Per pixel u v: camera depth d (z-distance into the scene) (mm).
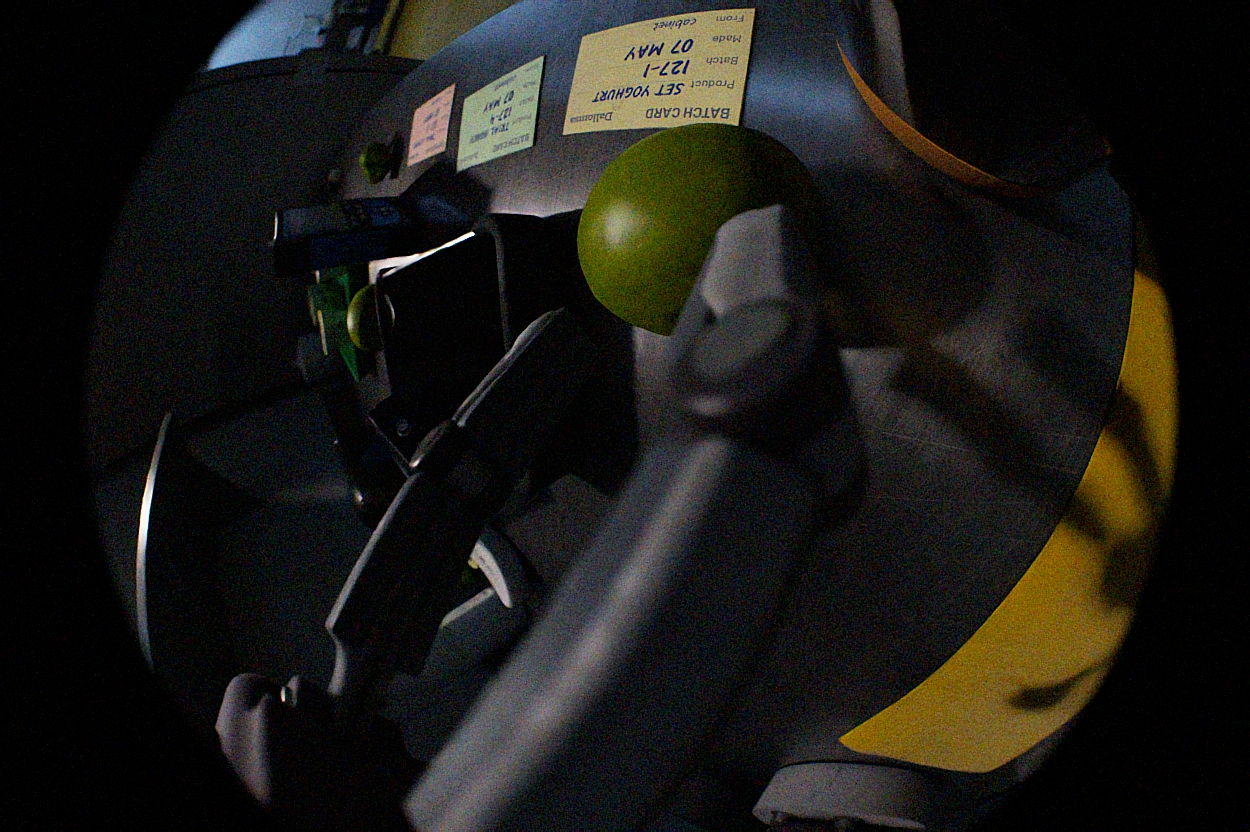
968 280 71
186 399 457
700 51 91
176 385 416
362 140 338
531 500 254
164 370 367
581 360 78
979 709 76
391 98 254
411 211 261
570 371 76
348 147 398
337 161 468
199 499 327
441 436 55
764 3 68
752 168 58
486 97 163
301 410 775
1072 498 53
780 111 88
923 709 100
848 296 98
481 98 166
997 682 71
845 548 121
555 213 161
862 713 129
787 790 148
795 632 146
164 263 278
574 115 133
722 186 59
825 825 101
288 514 496
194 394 481
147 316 271
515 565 295
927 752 95
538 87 139
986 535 81
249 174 408
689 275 70
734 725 202
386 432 224
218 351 528
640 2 92
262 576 361
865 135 75
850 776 126
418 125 221
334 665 310
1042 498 64
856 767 131
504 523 301
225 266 467
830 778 134
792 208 62
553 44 125
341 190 453
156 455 204
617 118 122
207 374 511
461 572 50
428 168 227
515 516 281
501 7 1076
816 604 135
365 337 282
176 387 417
